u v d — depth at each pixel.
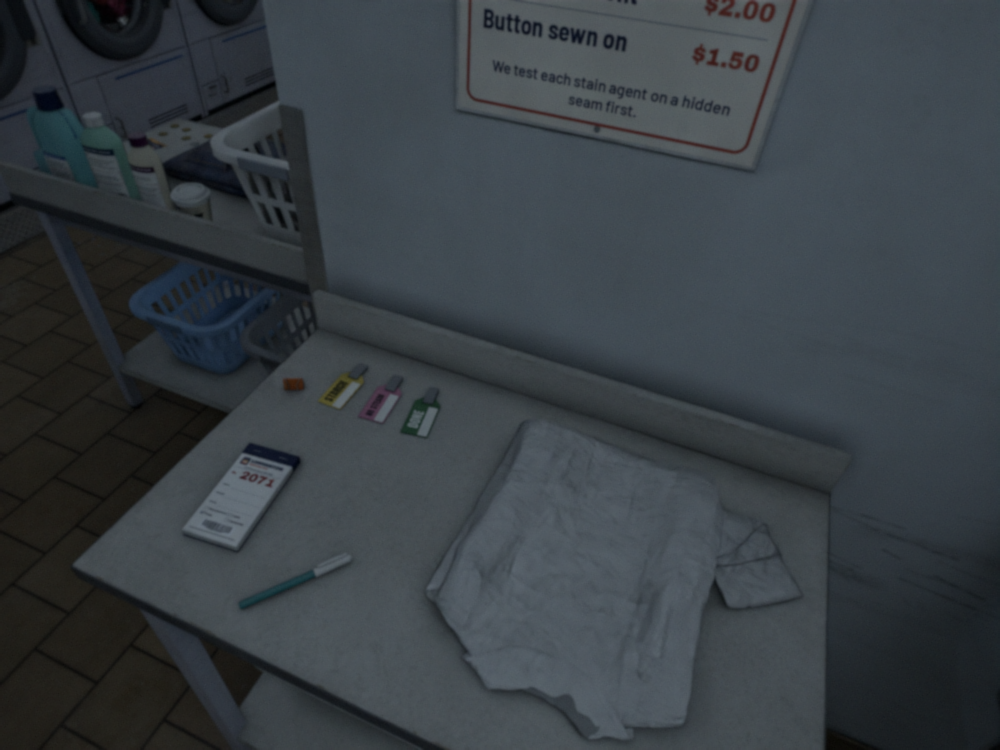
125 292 2.668
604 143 0.819
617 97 0.774
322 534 0.868
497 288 1.033
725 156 0.767
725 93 0.725
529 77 0.800
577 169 0.855
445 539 0.873
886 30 0.638
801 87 0.697
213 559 0.832
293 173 1.049
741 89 0.717
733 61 0.703
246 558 0.835
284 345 1.987
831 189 0.748
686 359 0.975
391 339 1.136
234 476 0.917
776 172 0.760
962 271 0.747
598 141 0.821
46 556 1.757
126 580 0.804
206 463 0.947
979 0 0.598
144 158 1.451
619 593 0.799
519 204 0.922
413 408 1.050
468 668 0.745
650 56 0.732
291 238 1.498
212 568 0.822
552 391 1.059
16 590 1.681
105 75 3.051
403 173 0.967
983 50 0.619
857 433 0.938
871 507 1.011
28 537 1.798
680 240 0.860
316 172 1.032
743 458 0.988
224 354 2.106
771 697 0.739
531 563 0.827
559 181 0.876
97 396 2.216
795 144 0.734
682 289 0.904
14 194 1.631
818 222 0.776
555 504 0.854
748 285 0.862
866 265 0.786
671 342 0.967
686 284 0.897
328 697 0.725
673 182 0.815
